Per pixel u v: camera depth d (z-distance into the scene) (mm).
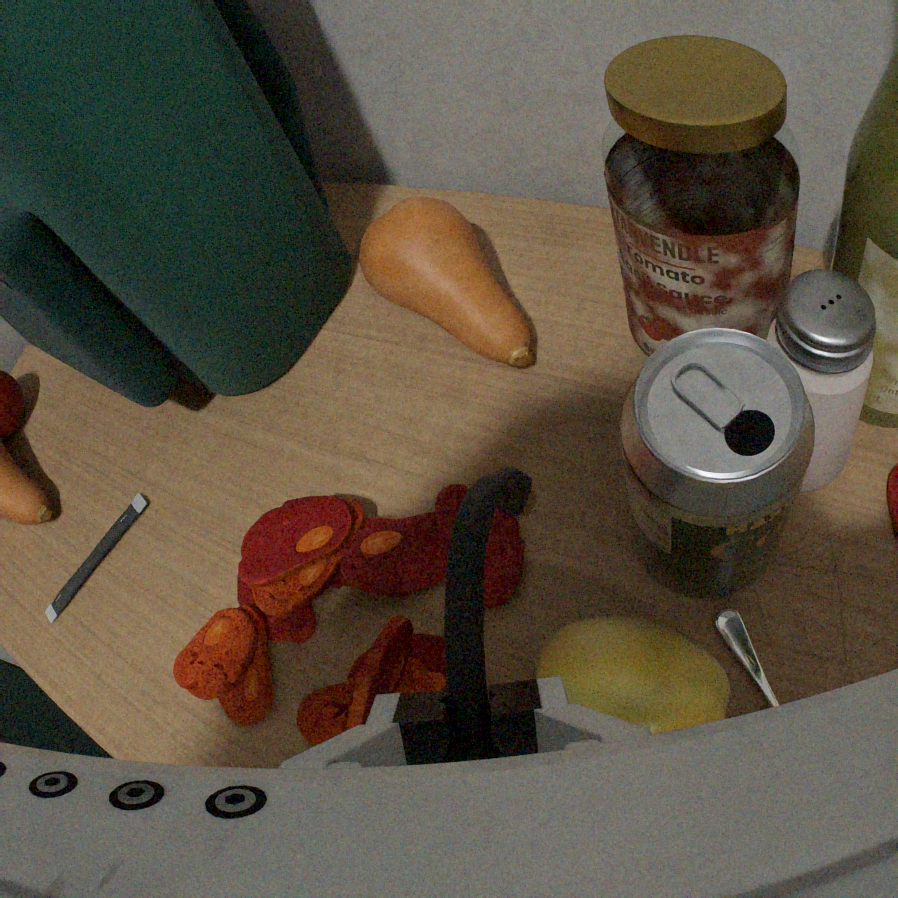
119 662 350
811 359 222
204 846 62
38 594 394
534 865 57
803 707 77
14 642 380
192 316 349
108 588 379
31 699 636
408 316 415
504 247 422
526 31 334
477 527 141
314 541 323
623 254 282
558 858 57
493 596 305
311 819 69
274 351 400
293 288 394
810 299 218
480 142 434
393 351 404
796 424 190
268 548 323
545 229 421
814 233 367
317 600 337
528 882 54
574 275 395
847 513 280
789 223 237
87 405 470
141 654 349
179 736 317
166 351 387
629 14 295
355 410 390
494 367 378
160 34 249
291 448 390
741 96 200
